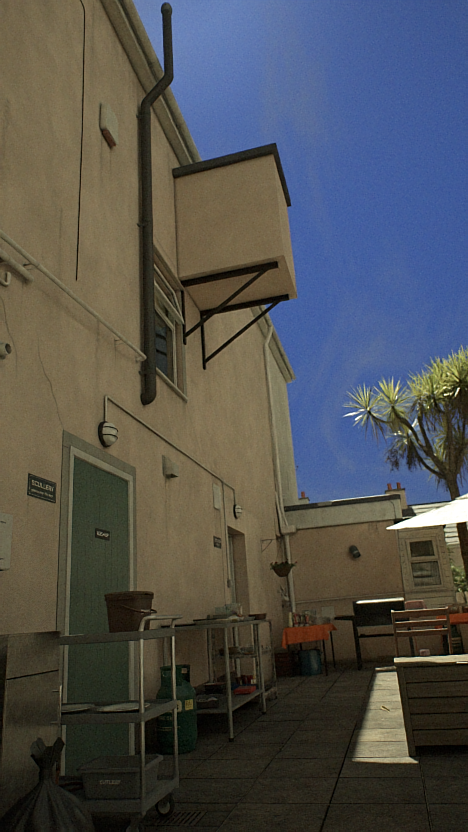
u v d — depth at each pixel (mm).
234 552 8350
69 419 3946
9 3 3981
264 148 7179
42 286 3855
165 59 6541
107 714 2651
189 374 6876
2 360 3053
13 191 3678
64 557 3619
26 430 3431
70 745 3400
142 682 2660
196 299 7498
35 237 3860
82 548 3866
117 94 5853
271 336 13069
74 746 3439
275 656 8965
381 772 3336
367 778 3238
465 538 10527
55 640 2680
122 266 5301
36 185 3976
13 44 3952
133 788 2630
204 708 4674
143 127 6299
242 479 8791
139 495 4913
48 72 4409
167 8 6805
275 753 3971
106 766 2901
